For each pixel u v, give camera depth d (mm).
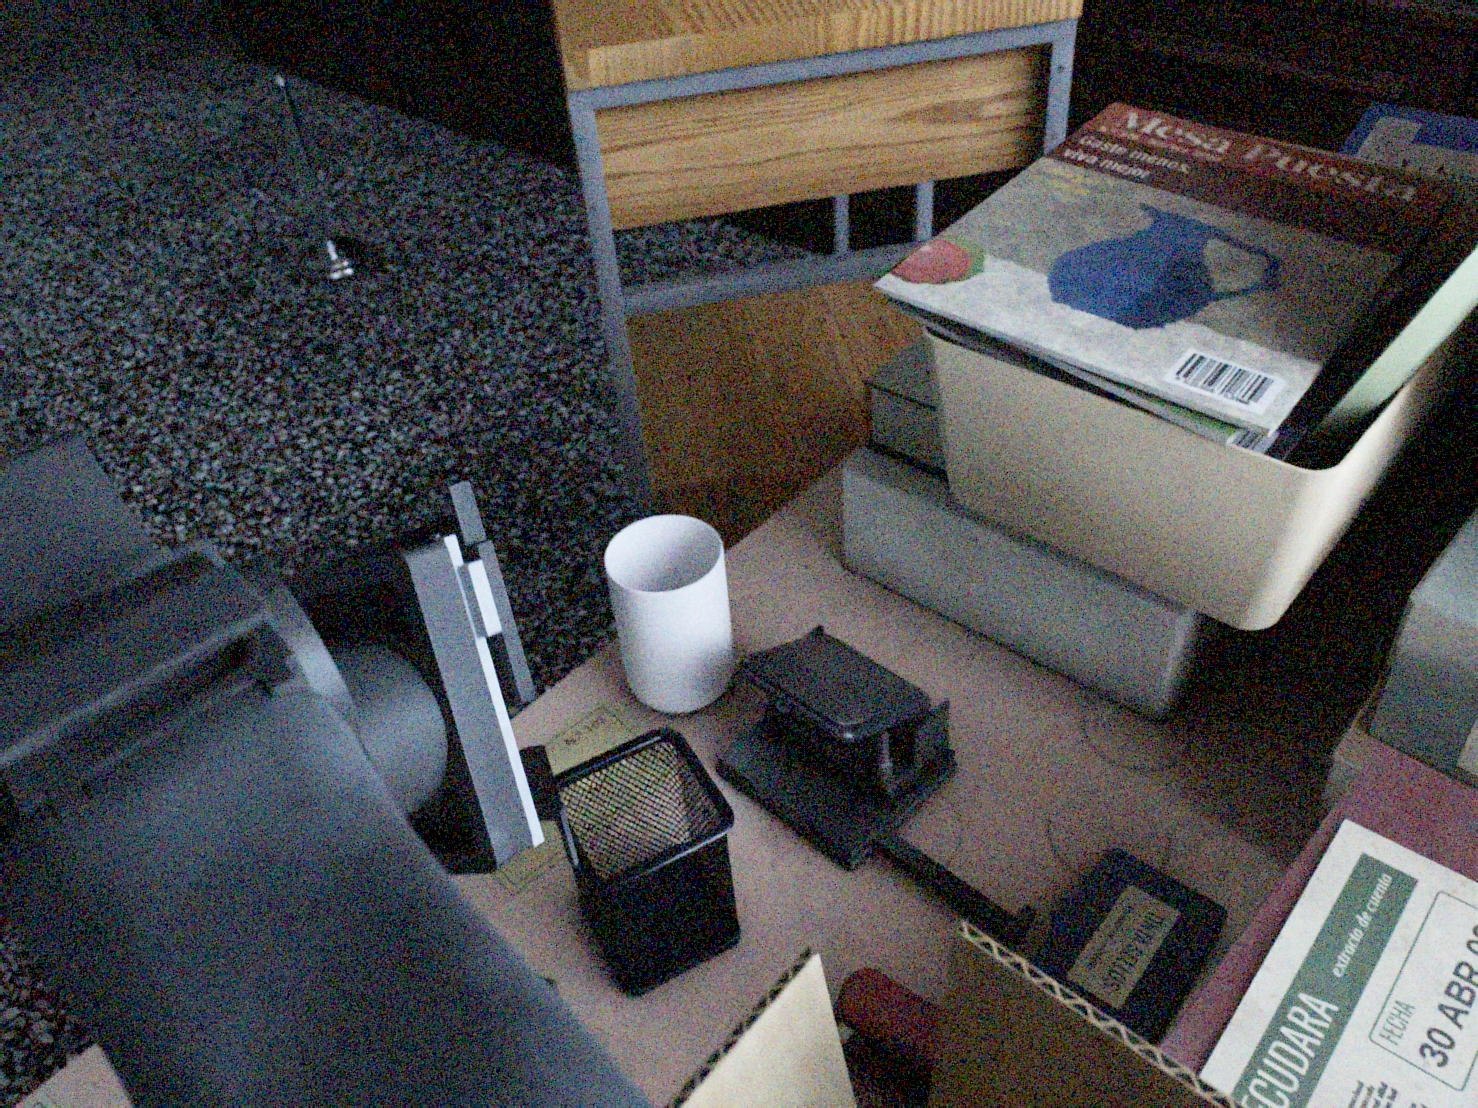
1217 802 719
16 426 2630
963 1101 293
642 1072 624
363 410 2561
